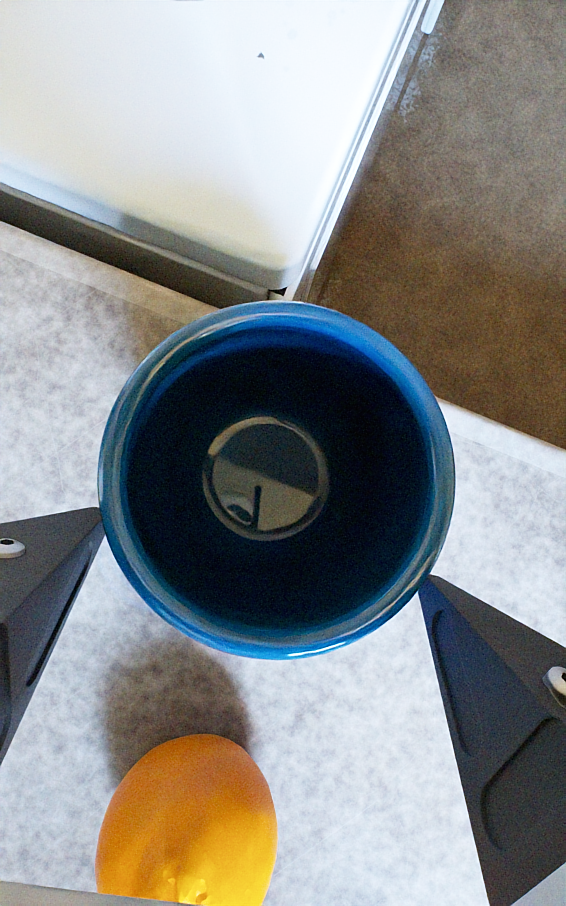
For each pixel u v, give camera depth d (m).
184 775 0.140
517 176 1.205
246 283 0.218
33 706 0.172
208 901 0.122
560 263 1.189
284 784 0.174
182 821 0.131
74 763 0.171
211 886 0.124
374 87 0.204
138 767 0.150
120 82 0.191
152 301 0.188
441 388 1.140
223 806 0.136
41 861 0.167
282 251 0.188
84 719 0.172
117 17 0.193
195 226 0.188
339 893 0.172
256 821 0.139
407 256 1.167
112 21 0.193
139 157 0.188
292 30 0.197
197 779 0.139
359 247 1.162
